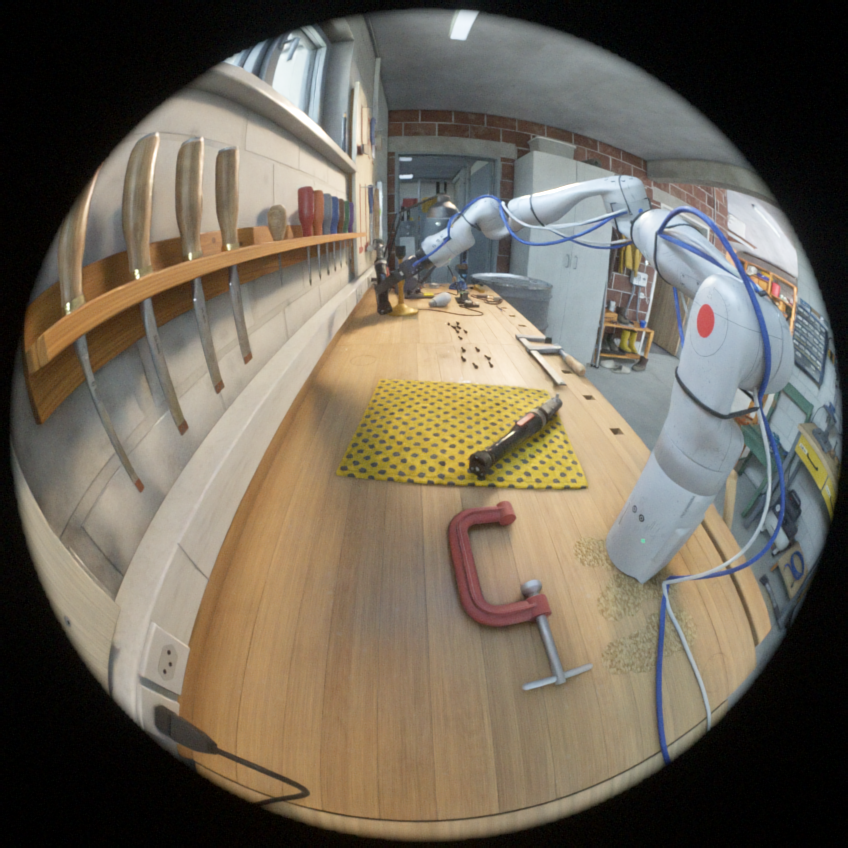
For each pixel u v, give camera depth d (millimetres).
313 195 457
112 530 154
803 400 892
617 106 1086
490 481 439
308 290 683
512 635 260
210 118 170
